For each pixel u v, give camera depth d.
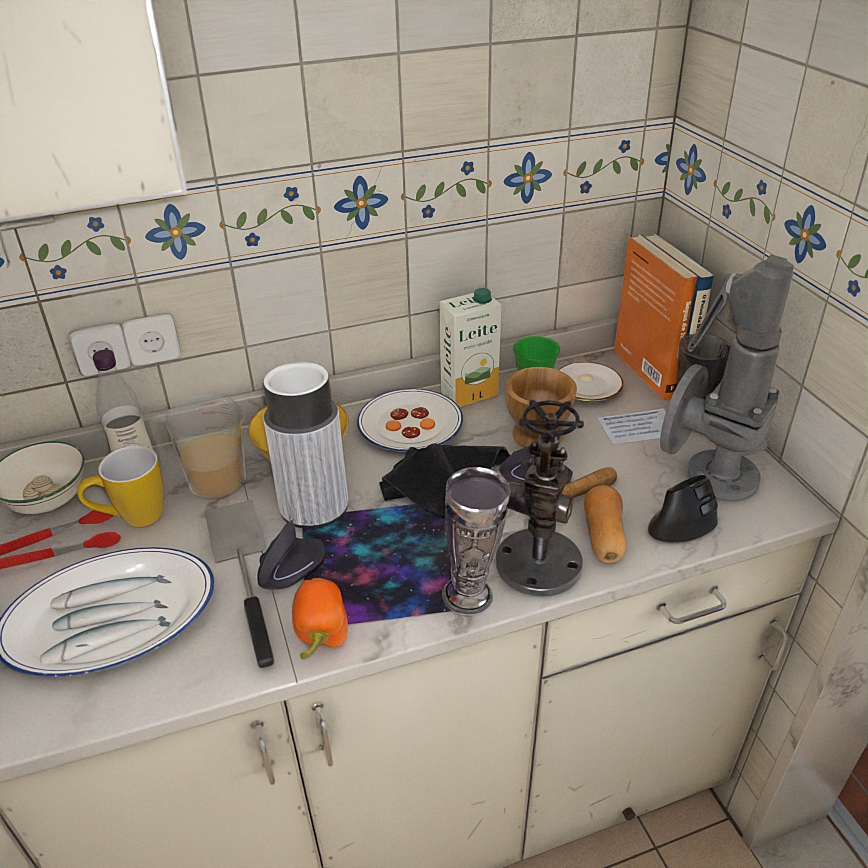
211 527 1.250
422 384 1.573
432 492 1.317
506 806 1.476
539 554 1.175
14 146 0.827
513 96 1.328
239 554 1.223
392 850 1.429
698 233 1.461
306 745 1.166
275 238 1.331
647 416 1.489
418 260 1.442
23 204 0.862
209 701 1.029
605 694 1.364
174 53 1.127
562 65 1.325
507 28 1.261
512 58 1.291
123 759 1.052
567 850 1.755
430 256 1.446
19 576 1.206
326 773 1.223
